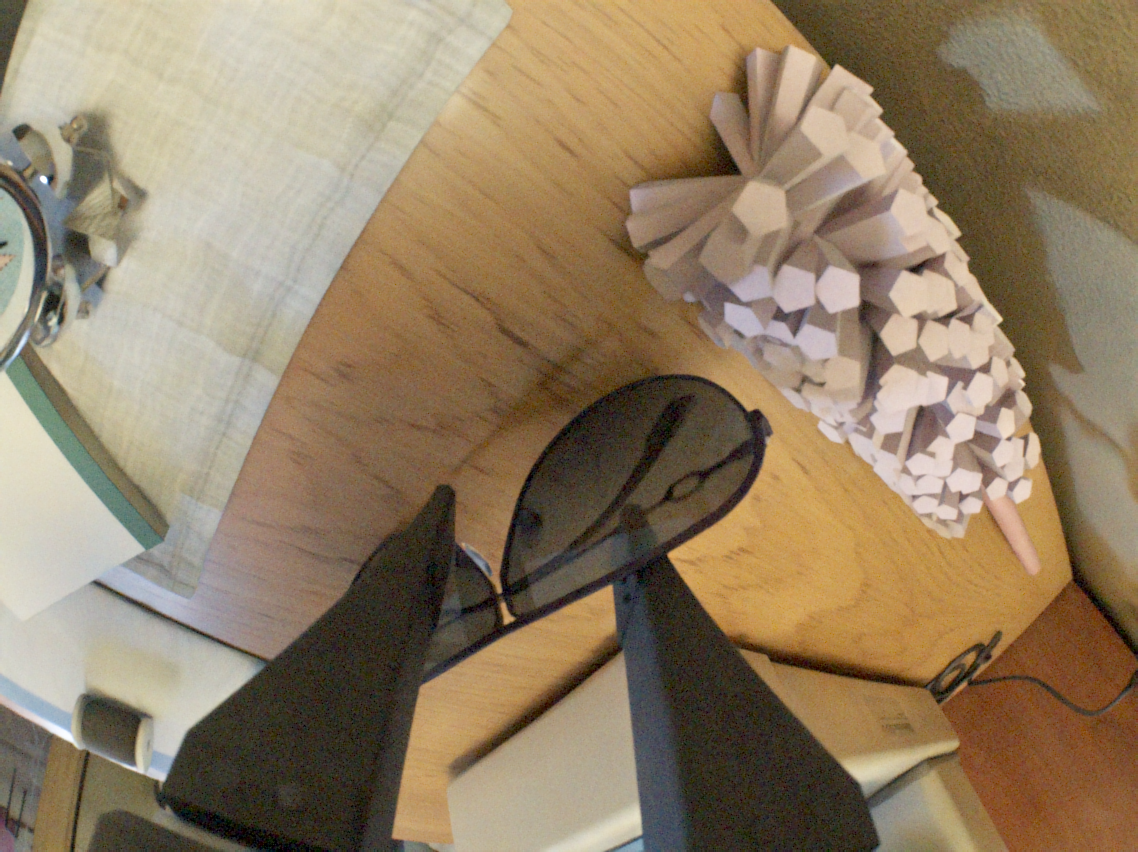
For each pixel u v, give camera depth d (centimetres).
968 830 23.5
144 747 18.2
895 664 34.8
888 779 28.4
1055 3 5.0
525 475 17.1
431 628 11.5
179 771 5.1
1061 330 15.7
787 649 27.5
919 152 15.3
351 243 12.1
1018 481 15.5
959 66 9.4
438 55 10.4
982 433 15.7
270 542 16.3
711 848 5.6
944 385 11.7
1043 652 44.3
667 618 10.1
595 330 15.0
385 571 10.1
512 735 26.0
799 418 18.4
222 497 14.8
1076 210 9.7
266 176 10.8
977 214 15.3
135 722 18.8
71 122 7.3
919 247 9.6
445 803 30.4
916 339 10.8
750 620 24.6
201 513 14.9
